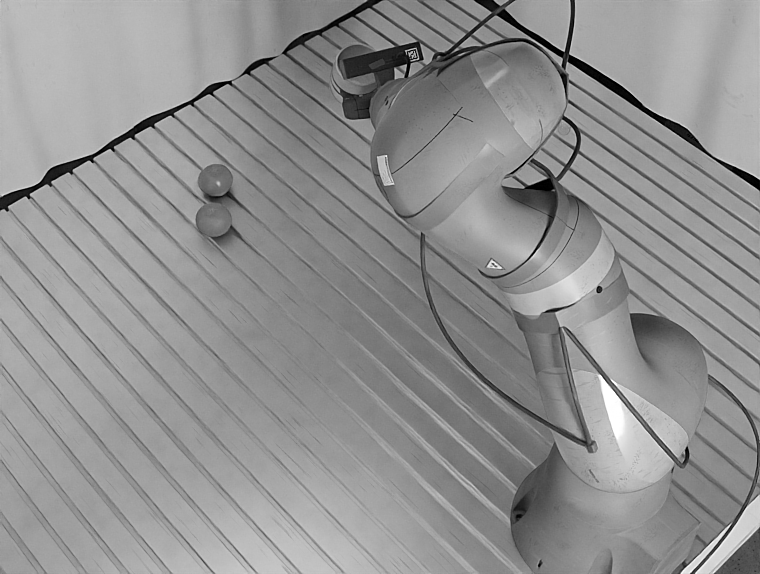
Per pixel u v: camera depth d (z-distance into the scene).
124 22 2.015
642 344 1.313
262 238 2.004
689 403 1.298
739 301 1.916
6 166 2.028
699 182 2.096
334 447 1.735
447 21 2.395
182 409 1.777
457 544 1.632
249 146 2.151
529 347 1.294
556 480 1.495
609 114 2.212
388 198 1.173
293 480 1.712
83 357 1.839
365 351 1.857
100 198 2.067
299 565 1.610
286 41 2.329
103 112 2.099
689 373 1.307
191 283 1.939
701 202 2.063
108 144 2.283
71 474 1.701
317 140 2.162
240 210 2.046
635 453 1.267
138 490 1.698
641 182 2.095
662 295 1.924
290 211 2.045
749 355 1.853
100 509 1.664
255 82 2.269
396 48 1.677
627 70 2.227
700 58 2.056
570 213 1.210
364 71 1.669
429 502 1.675
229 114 2.208
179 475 1.702
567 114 2.211
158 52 2.105
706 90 2.083
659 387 1.274
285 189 2.080
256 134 2.172
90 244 1.995
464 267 1.963
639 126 2.193
